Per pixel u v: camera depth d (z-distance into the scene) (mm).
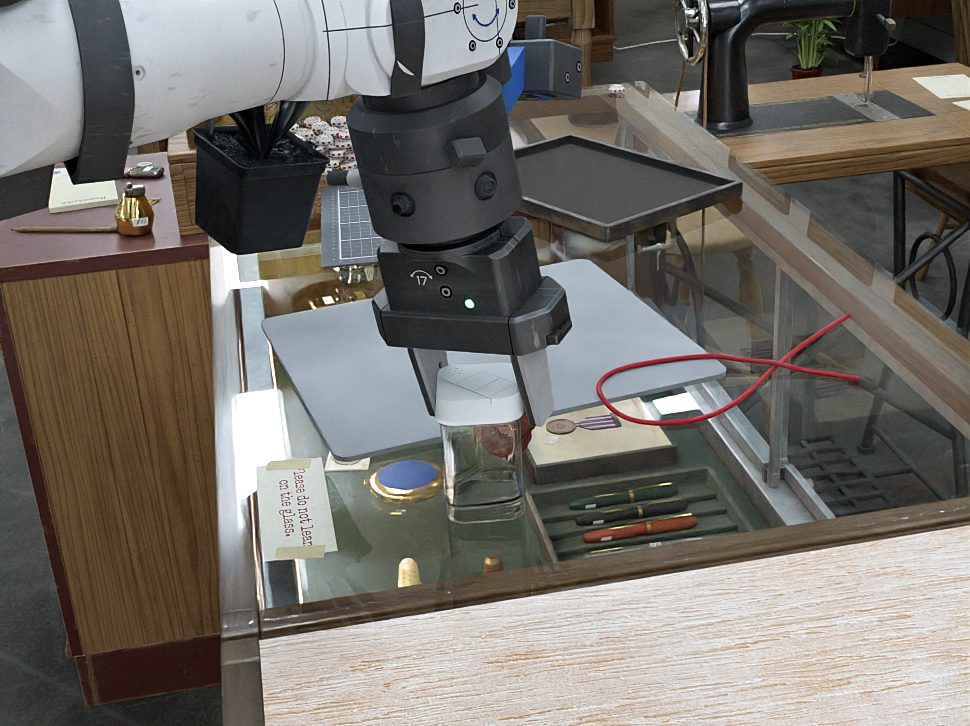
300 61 638
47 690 2192
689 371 1015
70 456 1967
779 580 772
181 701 2149
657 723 669
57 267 1848
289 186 983
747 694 685
